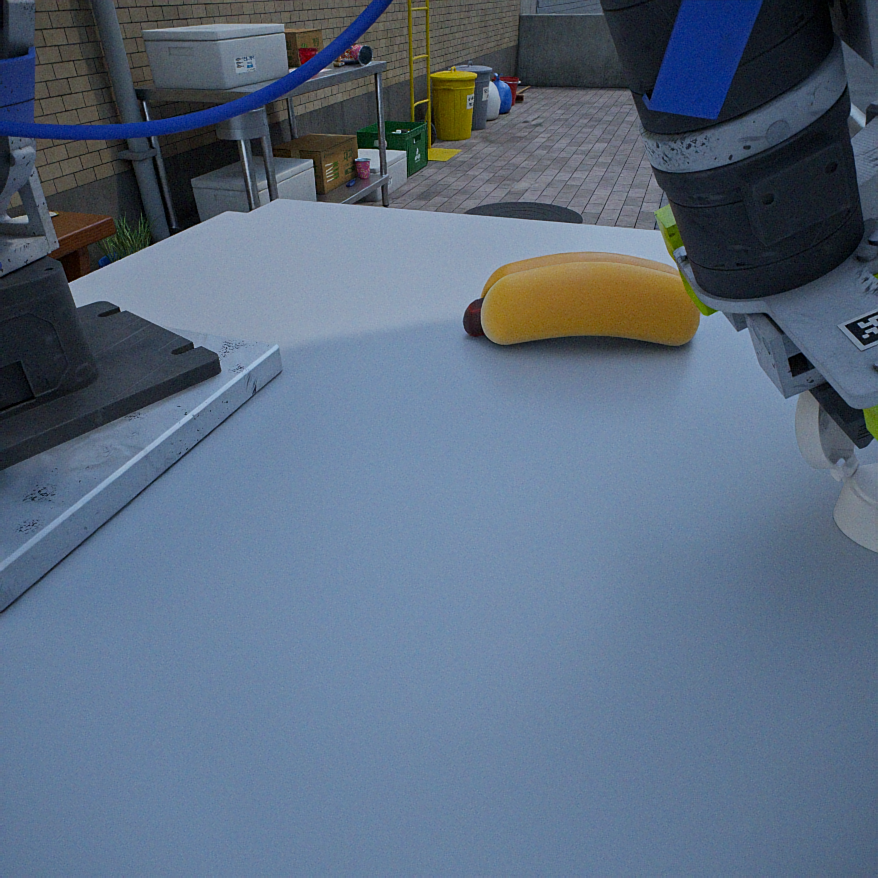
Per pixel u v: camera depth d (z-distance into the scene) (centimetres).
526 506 29.1
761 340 22.9
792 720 20.5
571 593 24.9
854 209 20.8
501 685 21.7
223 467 31.9
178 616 24.3
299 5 367.0
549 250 57.0
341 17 411.1
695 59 17.5
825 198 18.8
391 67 489.7
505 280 40.2
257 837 18.0
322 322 45.5
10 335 29.6
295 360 40.9
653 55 18.2
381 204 391.8
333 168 337.7
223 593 25.2
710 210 20.7
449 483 30.6
